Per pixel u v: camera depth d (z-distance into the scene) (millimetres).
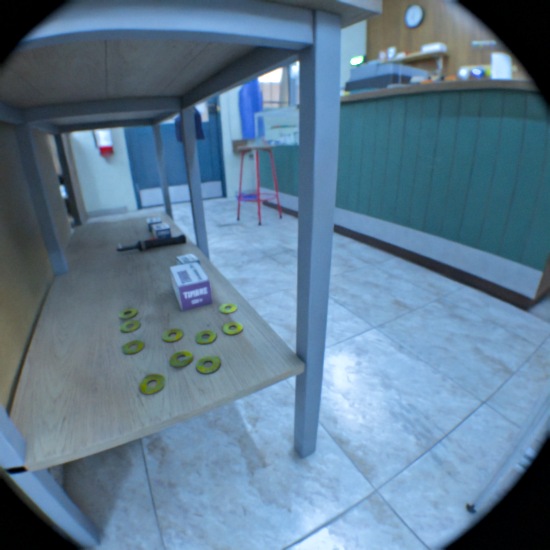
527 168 966
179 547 469
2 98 521
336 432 695
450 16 2559
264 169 2875
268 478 598
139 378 487
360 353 956
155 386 466
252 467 623
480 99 1053
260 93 3199
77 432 385
